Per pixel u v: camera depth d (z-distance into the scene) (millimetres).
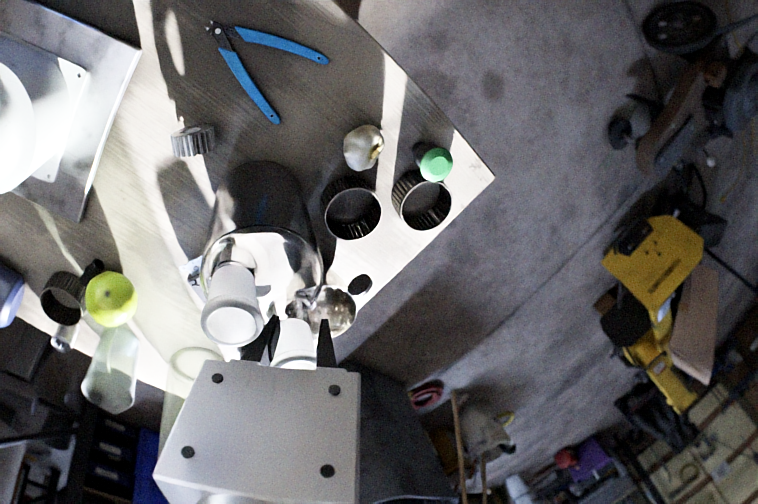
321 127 381
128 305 377
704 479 3730
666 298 1406
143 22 276
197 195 386
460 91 1207
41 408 1539
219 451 137
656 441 4756
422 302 1708
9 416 1459
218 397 164
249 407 161
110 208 364
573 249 1794
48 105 237
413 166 431
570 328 2215
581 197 1611
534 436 3199
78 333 438
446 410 2345
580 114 1360
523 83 1235
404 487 1258
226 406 160
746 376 3626
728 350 4050
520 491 3616
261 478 128
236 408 159
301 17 314
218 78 327
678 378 1477
